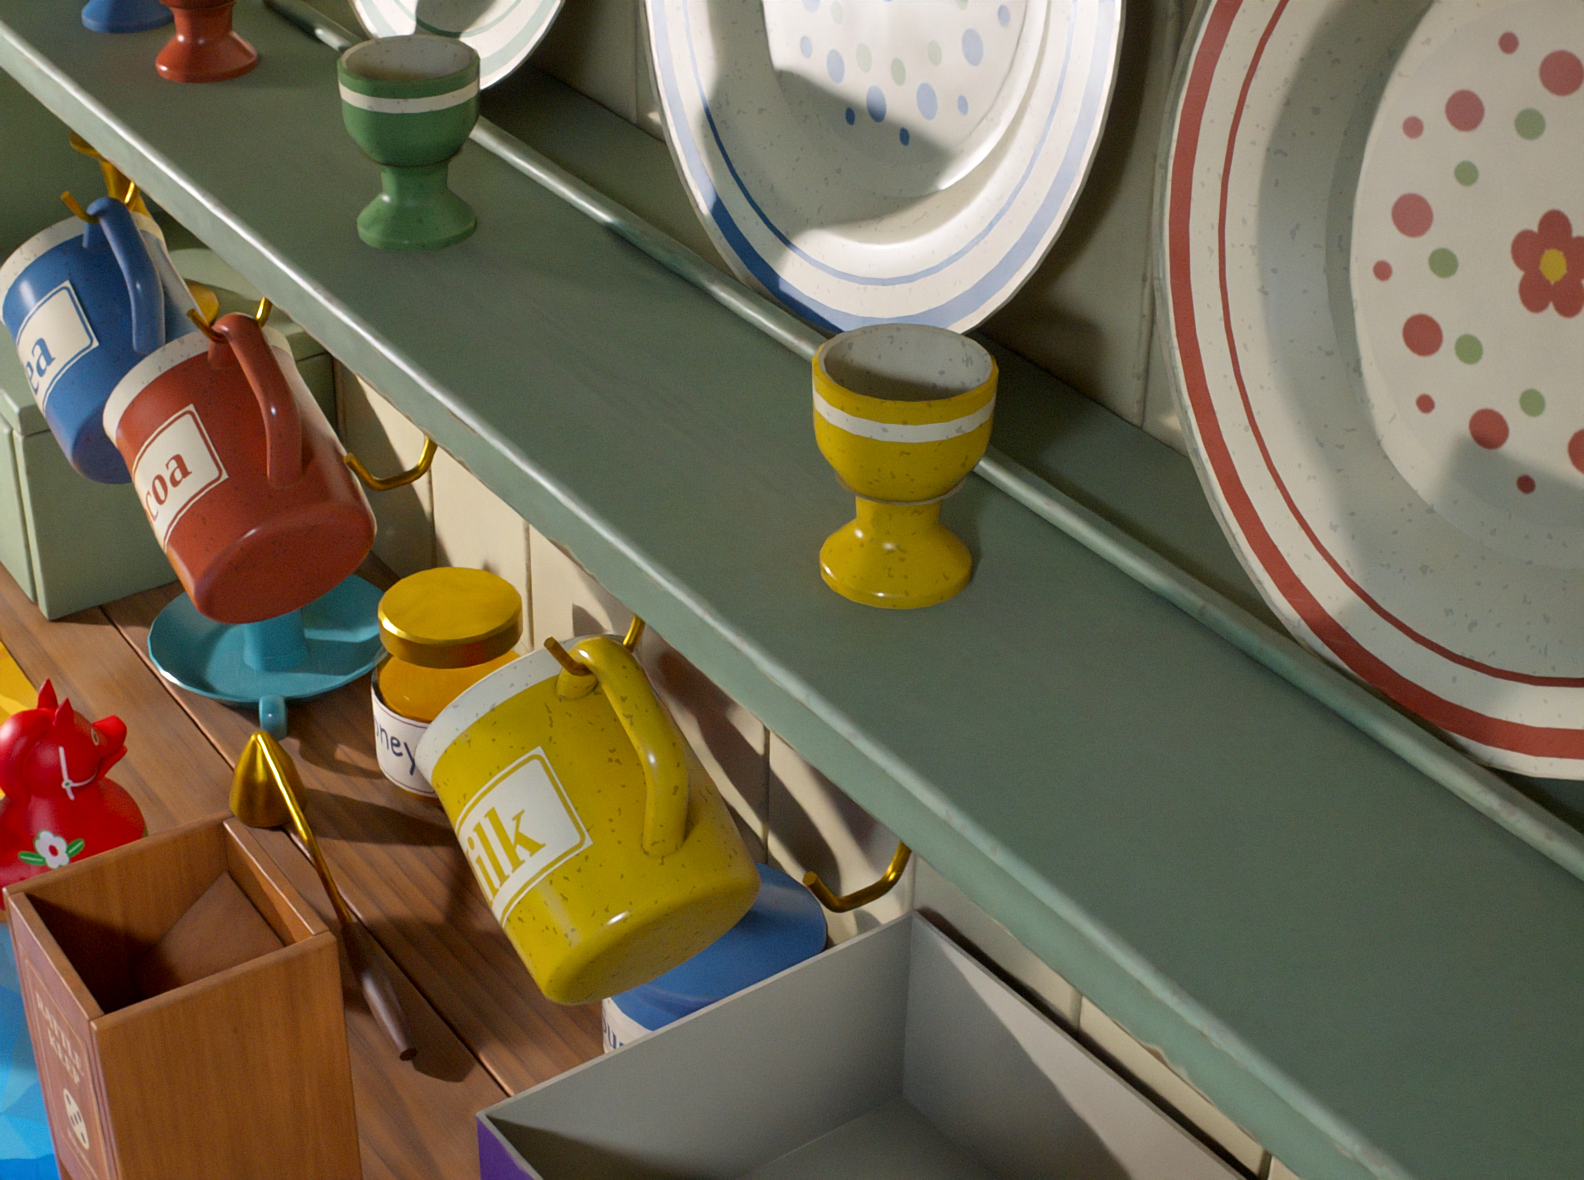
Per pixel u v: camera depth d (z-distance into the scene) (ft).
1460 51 2.022
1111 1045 2.918
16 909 2.685
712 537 2.345
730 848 2.605
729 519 2.373
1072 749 2.071
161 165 3.097
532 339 2.684
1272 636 2.178
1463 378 2.073
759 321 2.700
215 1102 2.662
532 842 2.564
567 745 2.588
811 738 2.142
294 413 3.115
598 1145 2.938
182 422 3.198
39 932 2.653
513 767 2.589
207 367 3.227
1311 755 2.069
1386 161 2.104
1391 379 2.137
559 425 2.523
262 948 2.765
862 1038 3.159
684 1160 3.049
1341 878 1.931
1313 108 2.130
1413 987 1.823
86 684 4.042
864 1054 3.176
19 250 3.544
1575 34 1.928
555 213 2.966
